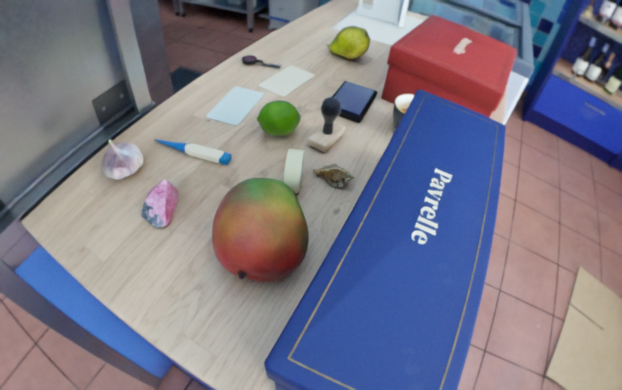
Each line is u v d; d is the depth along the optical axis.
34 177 0.415
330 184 0.464
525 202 1.712
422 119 0.373
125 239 0.384
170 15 2.874
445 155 0.338
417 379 0.201
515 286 1.380
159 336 0.318
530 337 1.228
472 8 1.277
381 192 0.298
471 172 0.326
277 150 0.499
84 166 0.450
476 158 0.341
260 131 0.523
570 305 1.317
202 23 2.752
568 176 1.904
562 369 1.126
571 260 1.490
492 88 0.476
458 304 0.237
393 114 0.521
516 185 1.788
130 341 0.778
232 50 2.433
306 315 0.224
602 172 1.991
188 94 0.574
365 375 0.201
